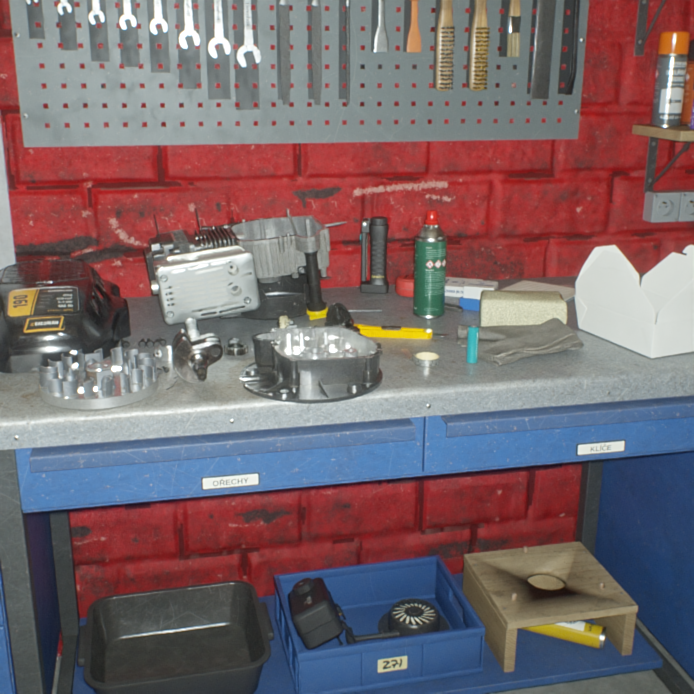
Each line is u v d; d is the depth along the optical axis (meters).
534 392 1.466
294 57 1.873
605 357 1.574
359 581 2.129
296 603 1.956
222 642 2.030
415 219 2.059
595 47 2.035
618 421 1.494
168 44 1.814
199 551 2.200
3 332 1.485
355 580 2.126
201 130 1.877
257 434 1.383
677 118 2.011
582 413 1.475
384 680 1.879
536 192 2.105
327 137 1.936
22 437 1.307
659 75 1.996
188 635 2.054
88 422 1.322
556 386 1.471
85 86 1.834
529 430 1.503
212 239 1.746
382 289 1.983
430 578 2.173
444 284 1.799
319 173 1.983
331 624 1.894
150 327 1.736
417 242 1.773
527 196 2.103
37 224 1.888
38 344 1.482
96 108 1.821
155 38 1.805
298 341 1.570
